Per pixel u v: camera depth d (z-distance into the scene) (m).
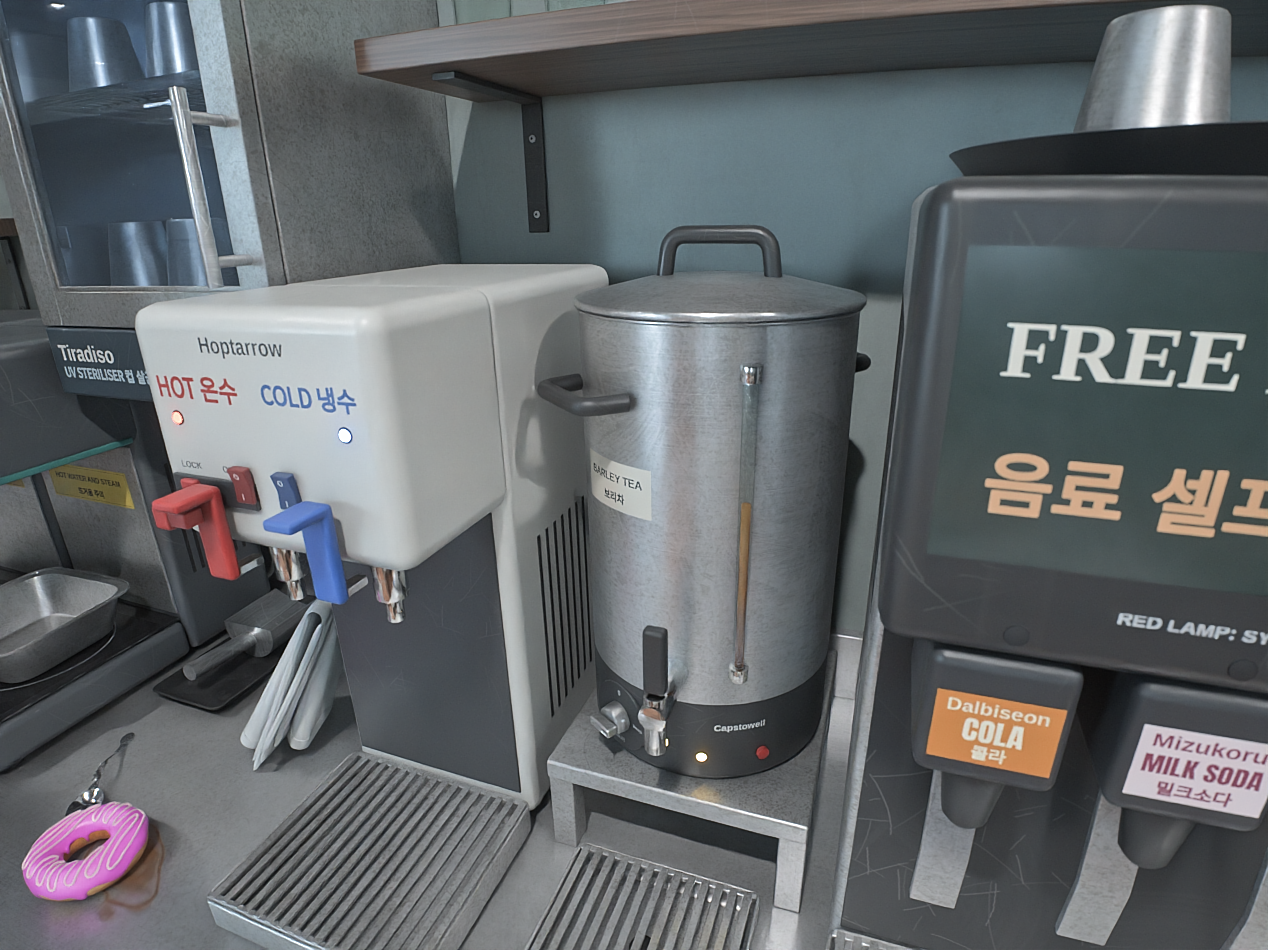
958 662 0.318
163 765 0.755
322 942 0.525
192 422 0.467
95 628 0.854
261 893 0.564
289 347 0.414
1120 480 0.265
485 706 0.635
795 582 0.538
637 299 0.486
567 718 0.722
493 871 0.598
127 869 0.615
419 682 0.655
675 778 0.598
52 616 0.919
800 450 0.496
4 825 0.671
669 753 0.591
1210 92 0.297
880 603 0.327
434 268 0.697
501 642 0.599
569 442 0.655
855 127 0.653
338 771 0.696
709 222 0.731
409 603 0.622
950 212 0.255
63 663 0.826
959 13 0.437
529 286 0.558
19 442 0.714
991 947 0.484
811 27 0.474
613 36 0.513
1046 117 0.598
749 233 0.522
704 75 0.641
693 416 0.478
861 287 0.701
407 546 0.445
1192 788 0.298
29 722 0.748
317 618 0.705
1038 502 0.278
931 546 0.300
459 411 0.478
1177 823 0.313
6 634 0.873
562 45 0.527
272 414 0.438
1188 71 0.296
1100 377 0.255
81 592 0.912
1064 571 0.285
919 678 0.356
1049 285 0.251
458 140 0.795
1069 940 0.460
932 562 0.303
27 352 0.714
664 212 0.743
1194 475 0.255
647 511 0.518
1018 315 0.258
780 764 0.611
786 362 0.467
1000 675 0.312
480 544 0.569
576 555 0.699
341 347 0.400
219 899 0.558
